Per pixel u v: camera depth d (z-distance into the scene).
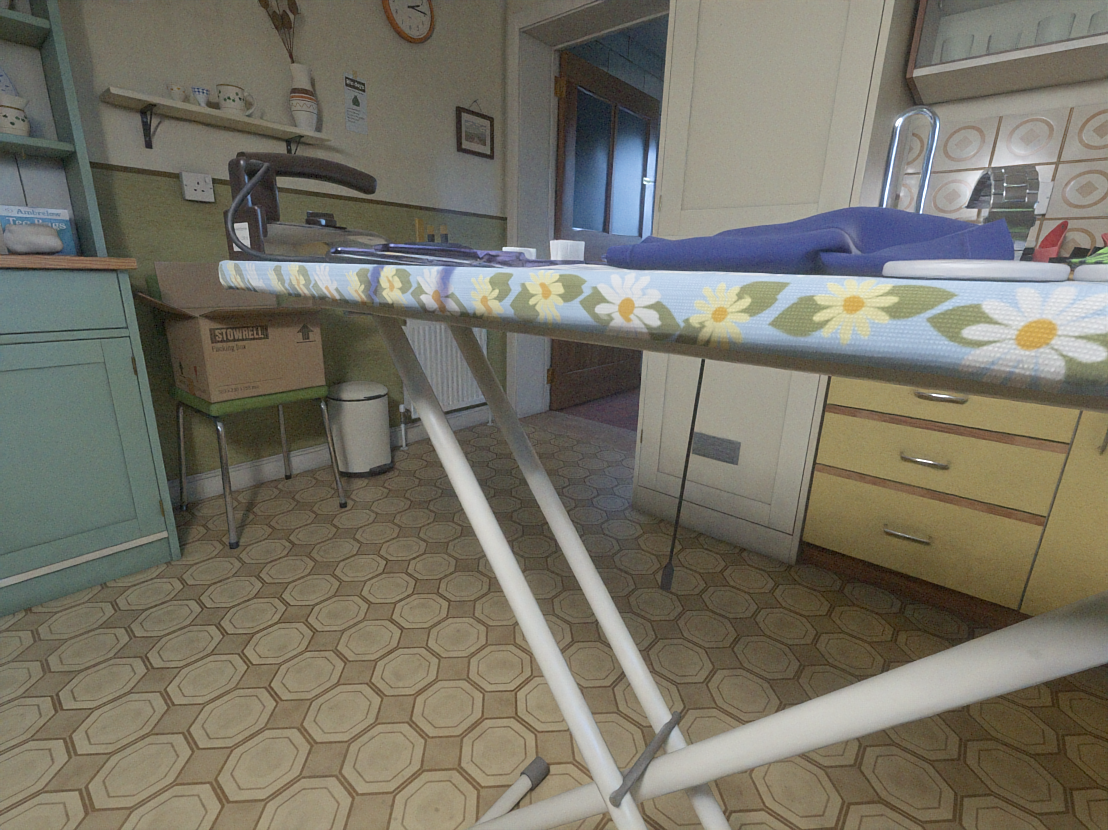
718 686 1.136
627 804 0.462
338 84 2.056
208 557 1.574
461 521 1.842
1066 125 1.439
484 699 1.084
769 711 1.075
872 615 1.392
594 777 0.469
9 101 1.283
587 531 1.797
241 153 0.579
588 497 2.068
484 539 0.510
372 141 2.207
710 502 1.762
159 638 1.232
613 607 0.561
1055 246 1.412
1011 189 0.311
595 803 0.545
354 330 2.313
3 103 1.277
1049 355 0.134
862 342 0.160
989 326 0.140
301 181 2.021
